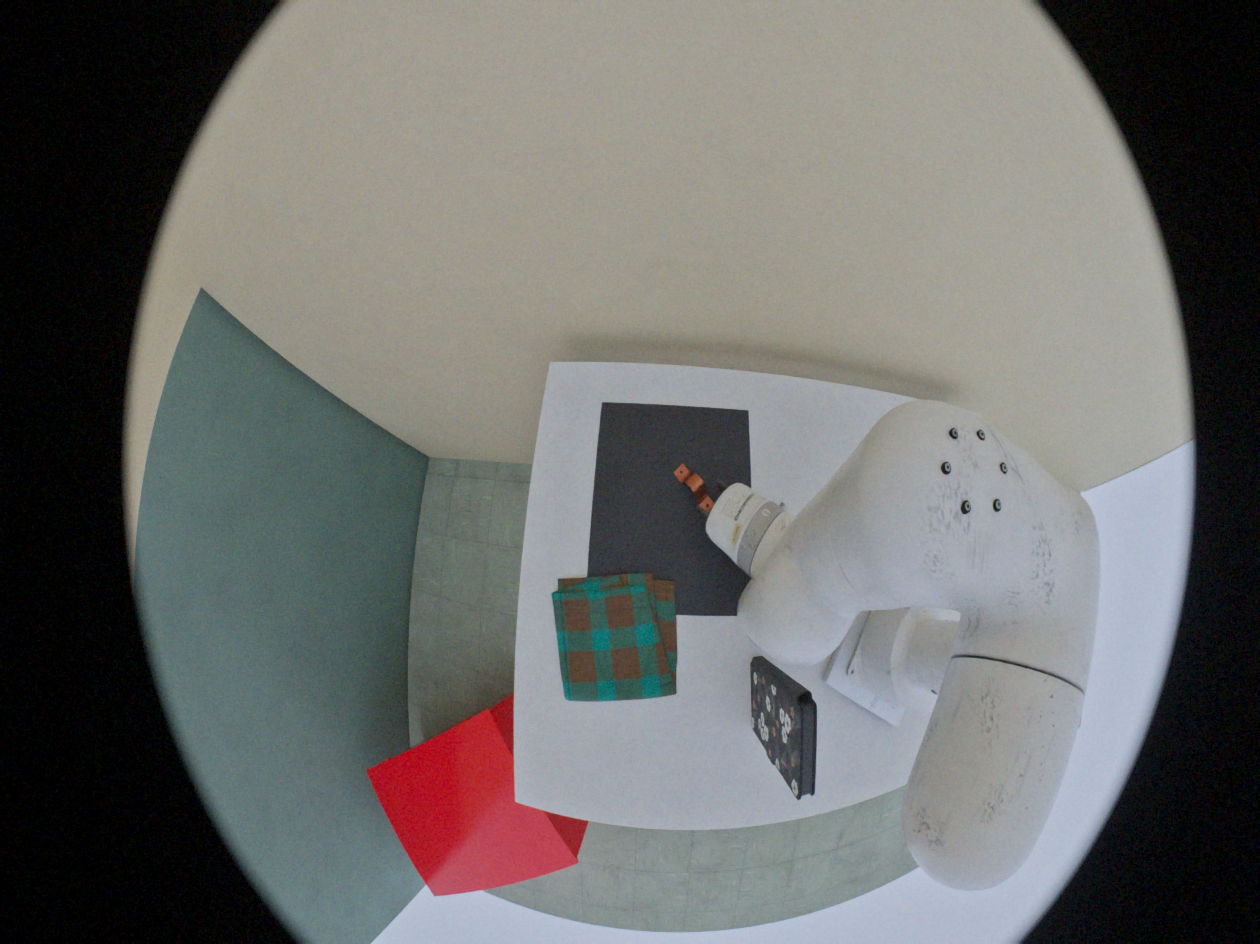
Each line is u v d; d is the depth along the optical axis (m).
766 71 0.173
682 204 0.310
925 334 0.415
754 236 0.337
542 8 0.127
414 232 0.306
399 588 1.029
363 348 0.515
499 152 0.241
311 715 0.477
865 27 0.112
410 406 0.788
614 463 0.449
